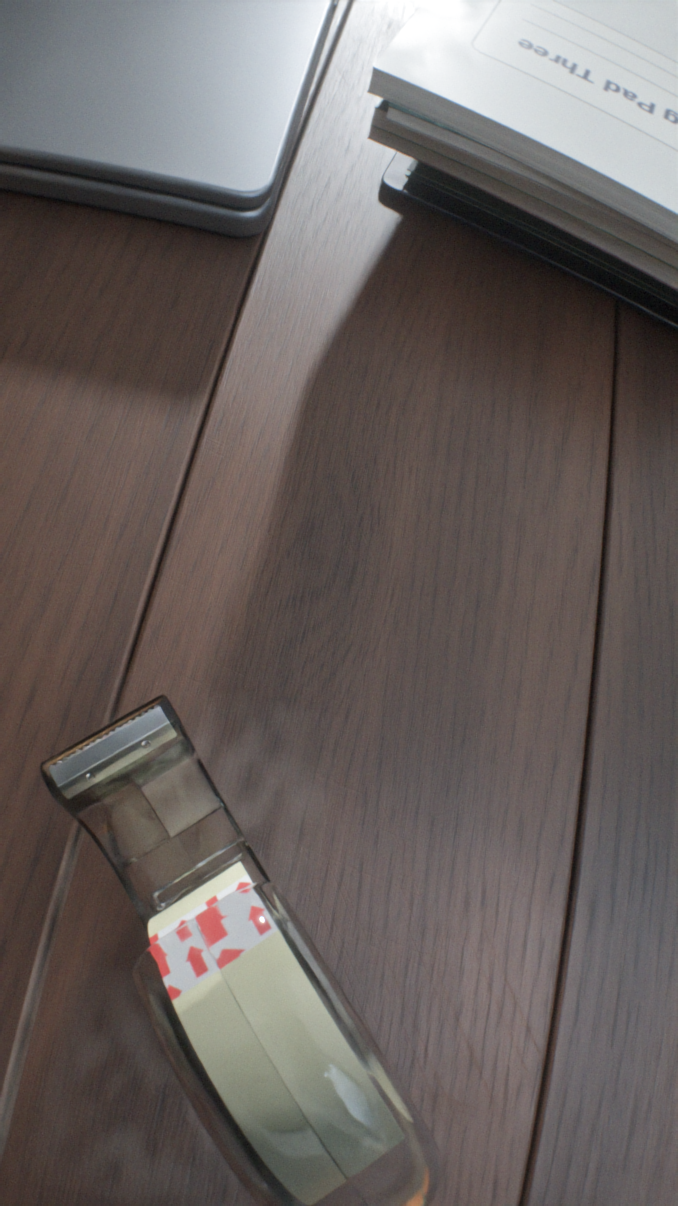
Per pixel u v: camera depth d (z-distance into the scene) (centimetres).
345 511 18.8
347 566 18.3
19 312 19.0
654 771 18.1
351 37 24.8
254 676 17.1
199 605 17.4
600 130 17.9
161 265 20.2
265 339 20.0
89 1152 13.6
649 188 17.4
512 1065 15.4
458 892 16.4
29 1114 13.6
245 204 19.3
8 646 16.4
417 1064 15.1
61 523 17.4
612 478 20.6
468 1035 15.5
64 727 16.0
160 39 20.5
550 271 22.6
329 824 16.4
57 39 19.9
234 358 19.6
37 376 18.5
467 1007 15.7
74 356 18.8
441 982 15.8
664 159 18.0
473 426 20.2
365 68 24.3
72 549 17.3
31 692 16.1
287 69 20.9
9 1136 13.4
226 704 16.8
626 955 16.6
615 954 16.5
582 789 17.8
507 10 19.1
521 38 18.7
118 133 19.0
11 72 19.2
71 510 17.6
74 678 16.4
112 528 17.6
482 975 15.9
